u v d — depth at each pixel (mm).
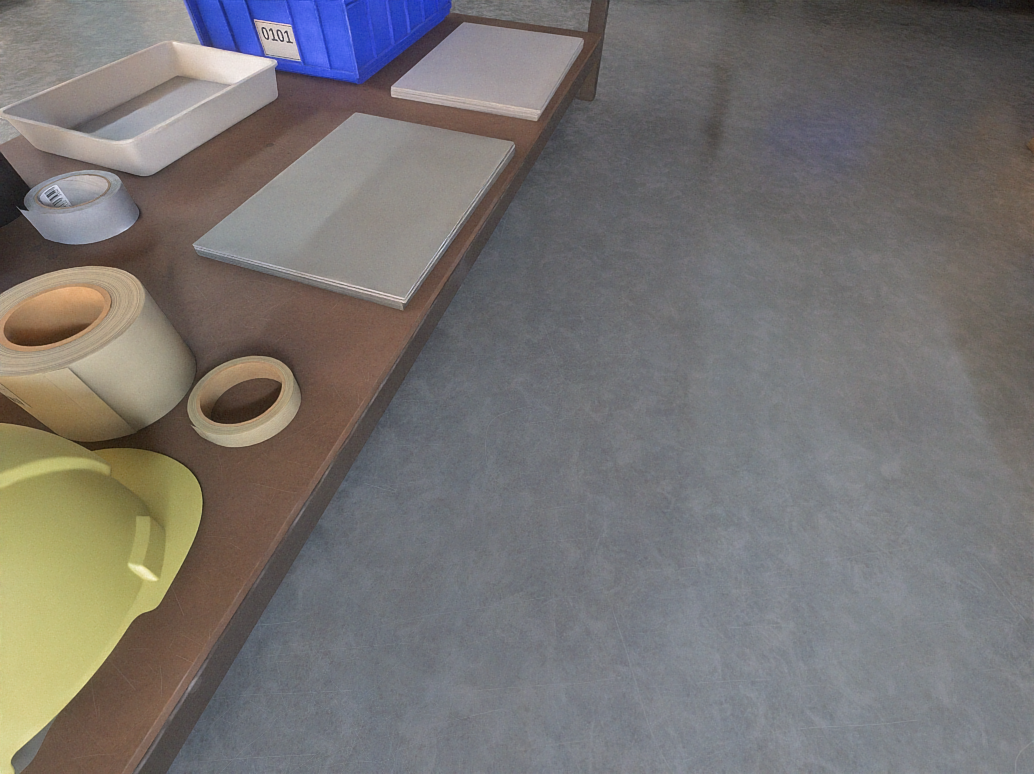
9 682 276
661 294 868
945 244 992
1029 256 976
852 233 1005
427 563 564
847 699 494
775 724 479
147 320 445
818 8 1994
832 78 1528
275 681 487
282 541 426
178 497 422
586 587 553
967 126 1343
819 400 731
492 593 546
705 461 660
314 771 445
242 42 997
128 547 352
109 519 342
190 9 960
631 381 742
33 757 310
